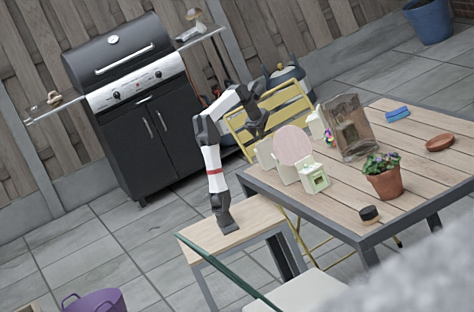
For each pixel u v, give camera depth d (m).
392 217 4.368
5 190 8.854
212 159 5.146
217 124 8.425
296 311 4.572
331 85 9.200
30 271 8.060
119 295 6.311
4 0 8.630
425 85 8.236
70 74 8.234
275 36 9.182
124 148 8.140
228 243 5.018
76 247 8.128
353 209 4.615
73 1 8.759
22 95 8.774
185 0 8.940
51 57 8.750
